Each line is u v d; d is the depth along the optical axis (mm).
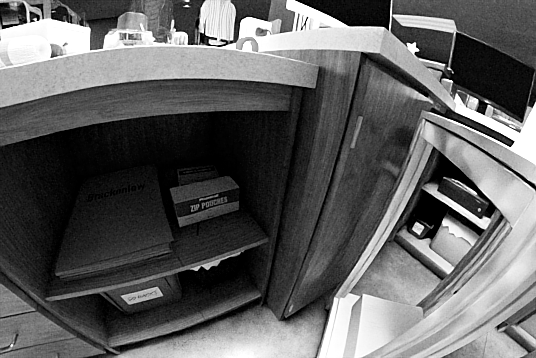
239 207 601
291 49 344
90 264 273
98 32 2855
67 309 240
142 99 204
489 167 128
